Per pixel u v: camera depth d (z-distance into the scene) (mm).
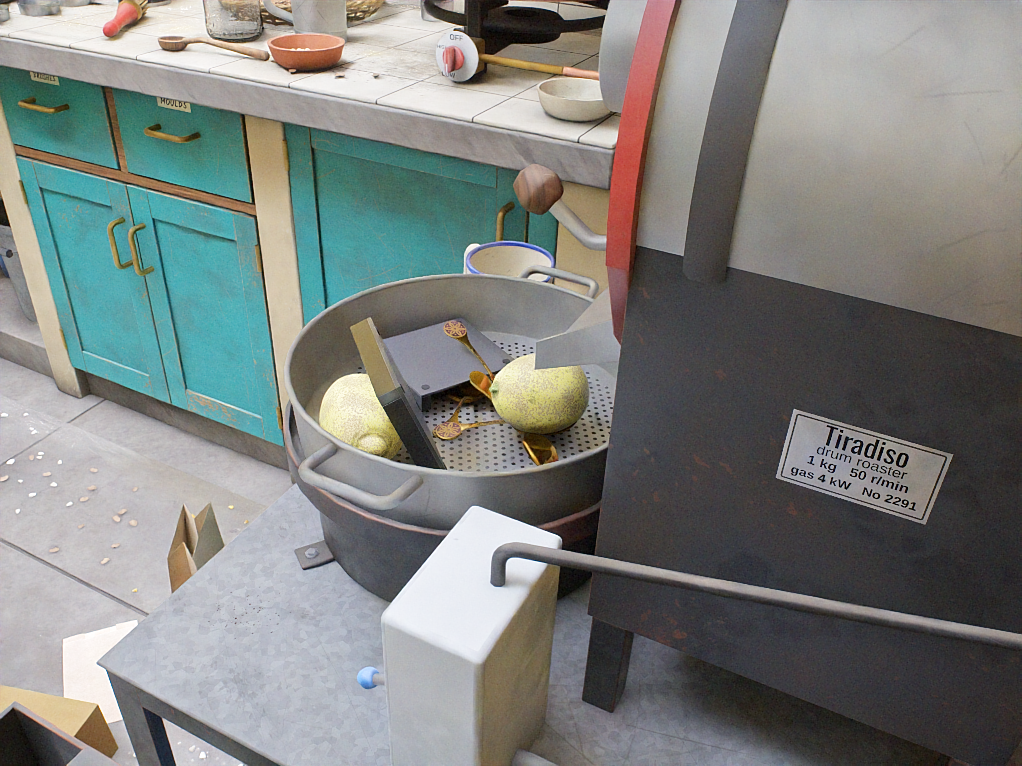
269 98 1273
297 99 1251
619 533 600
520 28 1266
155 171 1565
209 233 1580
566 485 698
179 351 1797
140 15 1539
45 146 1671
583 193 1202
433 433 809
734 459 528
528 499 690
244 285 1603
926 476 475
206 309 1694
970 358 434
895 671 549
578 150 1093
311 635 754
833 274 444
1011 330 418
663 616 619
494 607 526
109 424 1981
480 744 541
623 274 494
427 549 698
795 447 504
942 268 417
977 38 390
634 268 496
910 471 478
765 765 665
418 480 665
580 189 1201
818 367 474
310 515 880
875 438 478
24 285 2099
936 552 496
